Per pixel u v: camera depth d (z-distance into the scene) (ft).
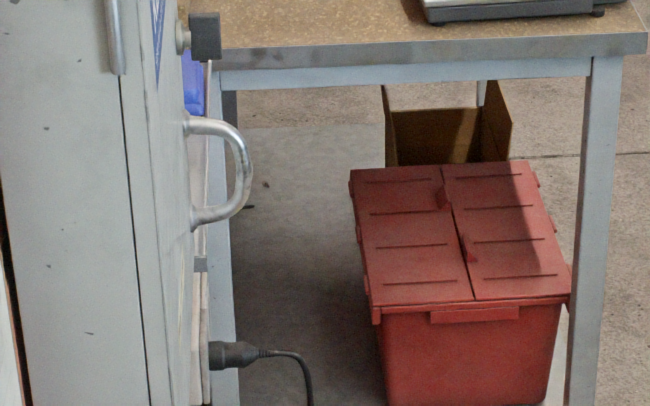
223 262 7.113
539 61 6.715
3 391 2.481
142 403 2.869
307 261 9.134
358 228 8.058
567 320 9.729
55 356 2.805
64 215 2.660
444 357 7.730
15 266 2.705
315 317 8.649
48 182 2.626
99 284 2.734
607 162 6.968
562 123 11.939
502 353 7.744
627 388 9.136
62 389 2.843
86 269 2.717
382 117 12.069
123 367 2.826
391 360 7.719
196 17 3.411
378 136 10.422
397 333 7.619
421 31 6.636
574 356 7.498
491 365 7.783
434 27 6.668
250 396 8.056
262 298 8.815
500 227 8.036
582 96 12.317
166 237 2.853
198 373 6.279
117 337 2.792
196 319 6.389
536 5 6.649
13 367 2.584
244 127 11.965
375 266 7.743
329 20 6.747
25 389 2.883
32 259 2.700
